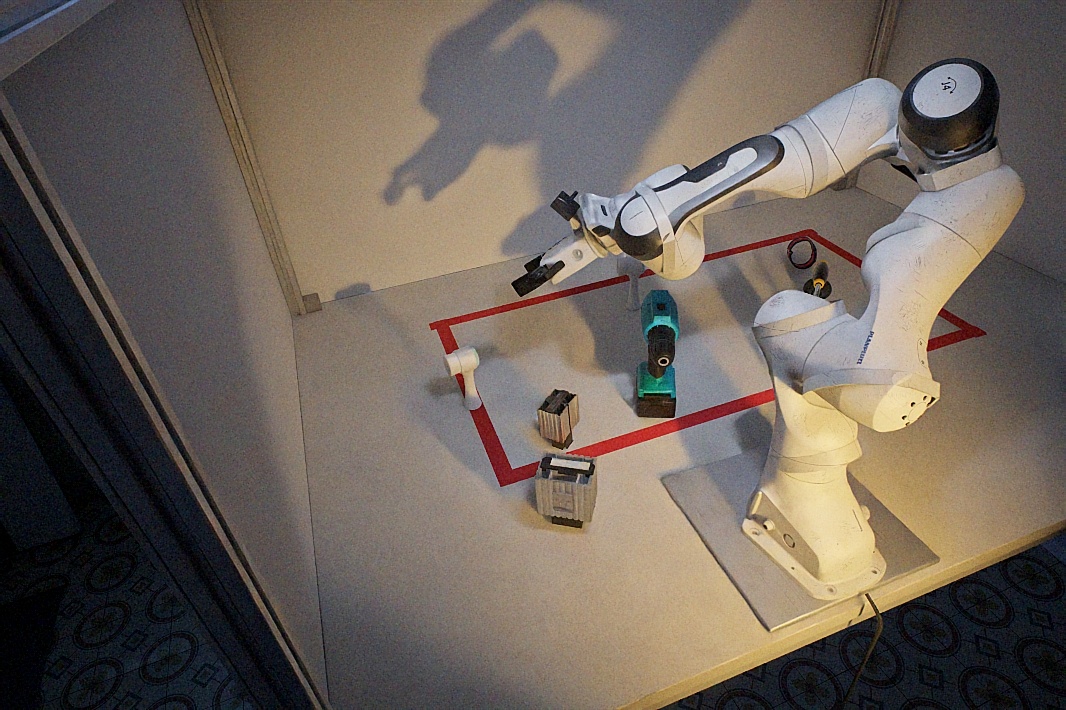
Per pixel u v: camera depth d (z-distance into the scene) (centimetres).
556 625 93.8
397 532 109.3
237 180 134.7
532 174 173.7
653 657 89.1
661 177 101.5
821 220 193.5
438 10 143.9
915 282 77.6
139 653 185.2
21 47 34.1
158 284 60.8
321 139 150.4
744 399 130.8
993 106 73.7
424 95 152.9
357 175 157.8
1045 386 128.2
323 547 107.8
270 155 148.5
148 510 41.8
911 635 174.8
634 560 101.8
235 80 137.9
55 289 32.6
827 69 187.6
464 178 167.7
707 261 177.8
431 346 153.3
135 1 83.4
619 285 170.5
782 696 164.2
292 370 141.4
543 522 109.0
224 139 131.6
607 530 106.9
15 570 211.9
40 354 34.1
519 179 173.2
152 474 41.5
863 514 95.9
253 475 78.5
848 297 158.7
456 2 144.3
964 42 165.5
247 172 145.1
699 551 102.4
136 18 81.3
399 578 102.0
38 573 210.3
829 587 93.8
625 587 98.1
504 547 105.4
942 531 102.5
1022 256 165.3
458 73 152.8
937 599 182.7
